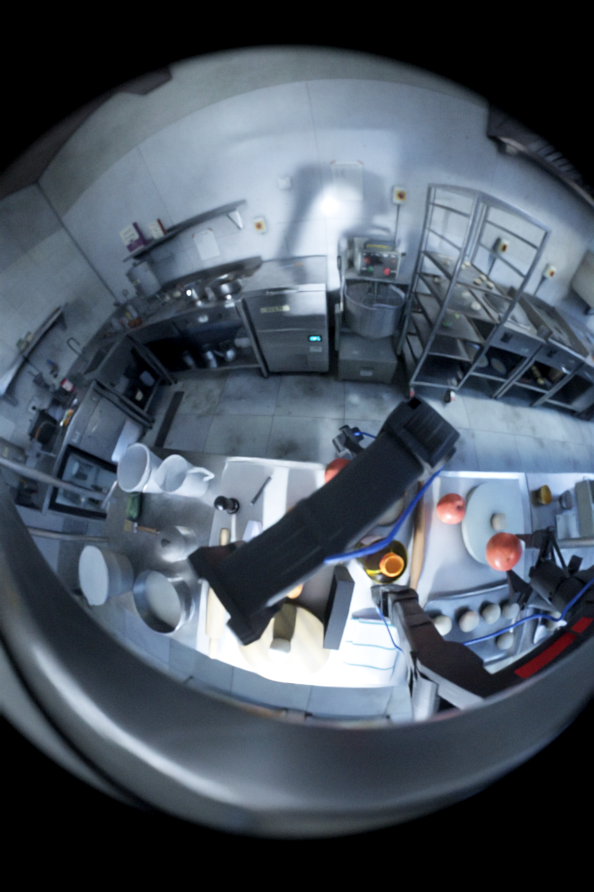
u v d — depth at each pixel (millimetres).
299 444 1575
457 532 428
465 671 66
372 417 1569
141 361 2214
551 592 96
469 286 642
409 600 282
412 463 149
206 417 1837
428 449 155
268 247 1237
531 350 817
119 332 1444
